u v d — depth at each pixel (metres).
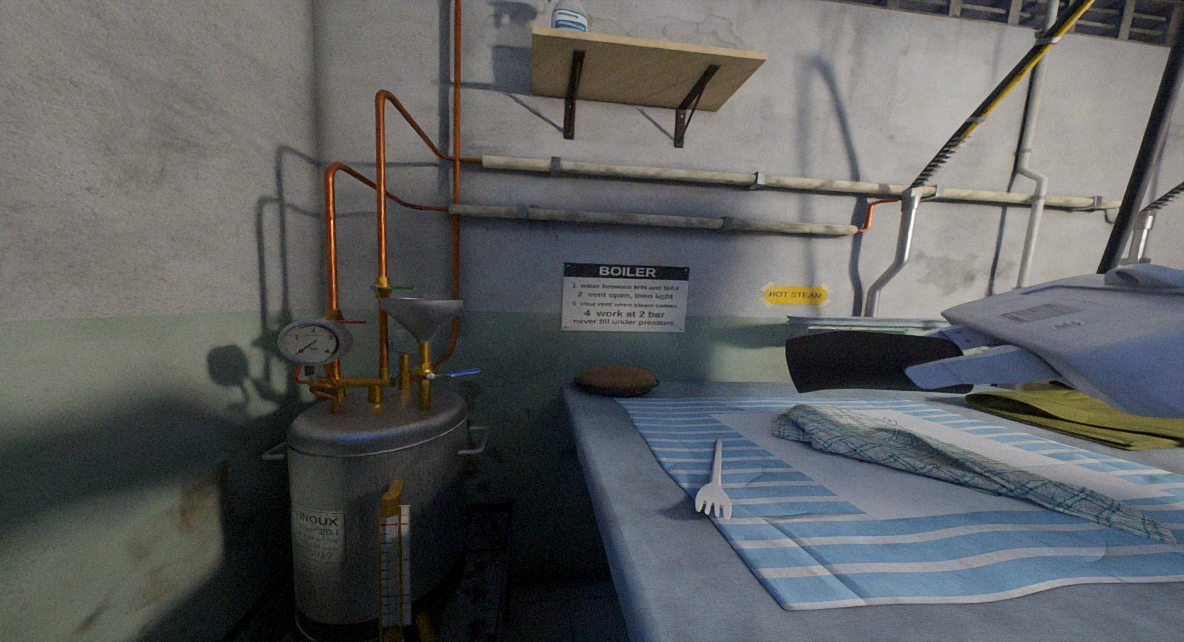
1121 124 0.985
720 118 0.858
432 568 0.509
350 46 0.751
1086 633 0.213
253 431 0.619
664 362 0.919
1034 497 0.350
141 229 0.433
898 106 0.905
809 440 0.486
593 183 0.843
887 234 0.946
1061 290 0.203
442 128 0.791
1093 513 0.331
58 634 0.369
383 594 0.435
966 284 0.992
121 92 0.408
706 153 0.864
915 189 0.831
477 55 0.781
